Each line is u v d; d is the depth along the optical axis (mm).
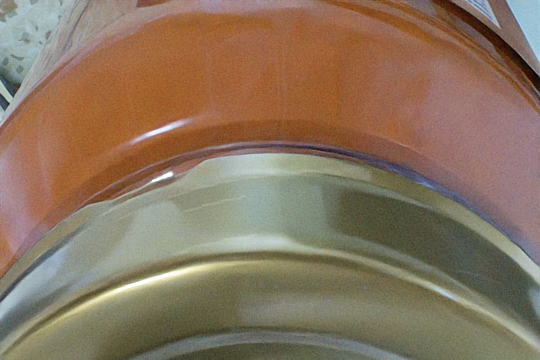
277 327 79
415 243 82
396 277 78
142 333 79
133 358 80
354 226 82
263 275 78
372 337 79
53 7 439
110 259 82
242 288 78
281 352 81
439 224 87
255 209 83
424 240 83
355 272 78
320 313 79
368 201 86
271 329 79
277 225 81
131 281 79
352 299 78
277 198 84
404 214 86
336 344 80
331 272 78
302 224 81
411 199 89
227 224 81
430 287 78
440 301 78
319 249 78
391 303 78
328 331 79
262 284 78
